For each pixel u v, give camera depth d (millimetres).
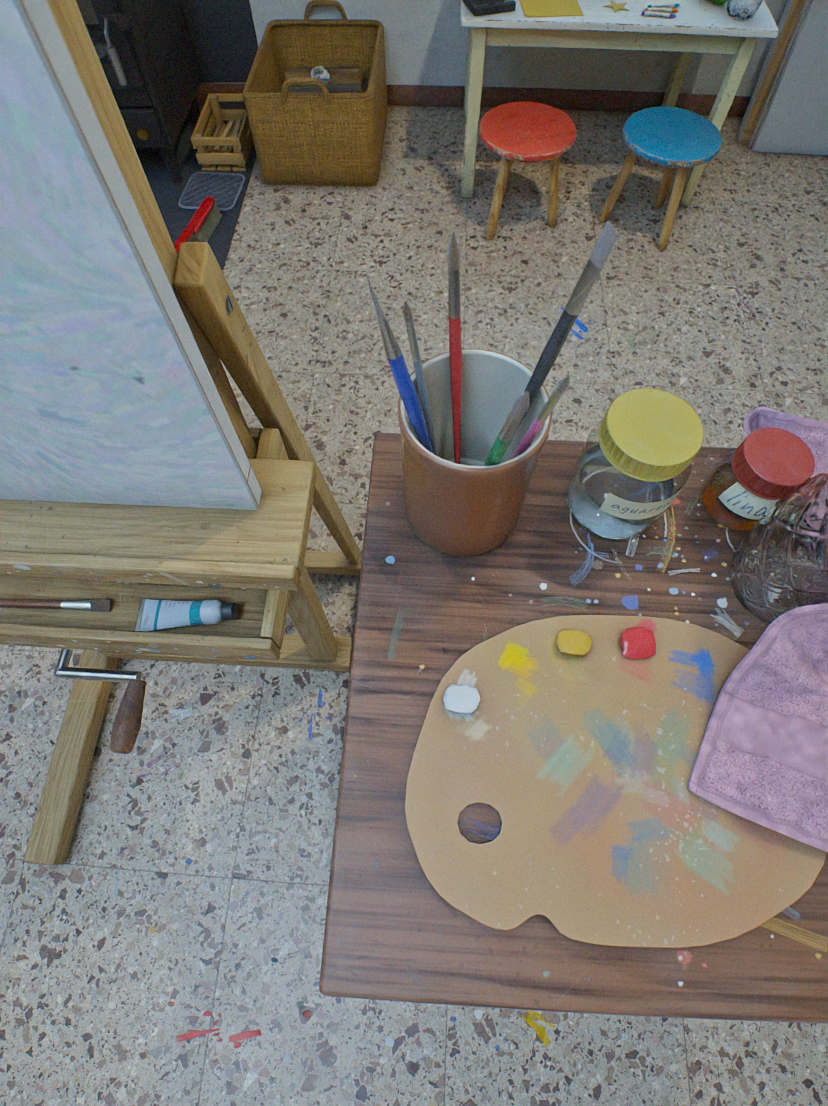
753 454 436
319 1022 988
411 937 368
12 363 352
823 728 383
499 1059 963
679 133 1604
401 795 404
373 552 484
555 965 360
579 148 2037
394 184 1958
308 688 1236
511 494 404
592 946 364
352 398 1566
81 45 270
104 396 376
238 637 564
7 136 231
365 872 384
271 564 472
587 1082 947
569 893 373
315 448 1498
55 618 609
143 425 402
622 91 2072
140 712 621
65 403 385
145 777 1163
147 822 1127
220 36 1989
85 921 1055
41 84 213
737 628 452
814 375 1584
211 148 2015
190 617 588
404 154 2031
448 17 1911
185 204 1909
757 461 433
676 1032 974
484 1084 948
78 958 1030
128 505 507
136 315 314
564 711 422
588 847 384
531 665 437
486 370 416
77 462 449
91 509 505
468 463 511
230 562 473
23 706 1226
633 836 387
